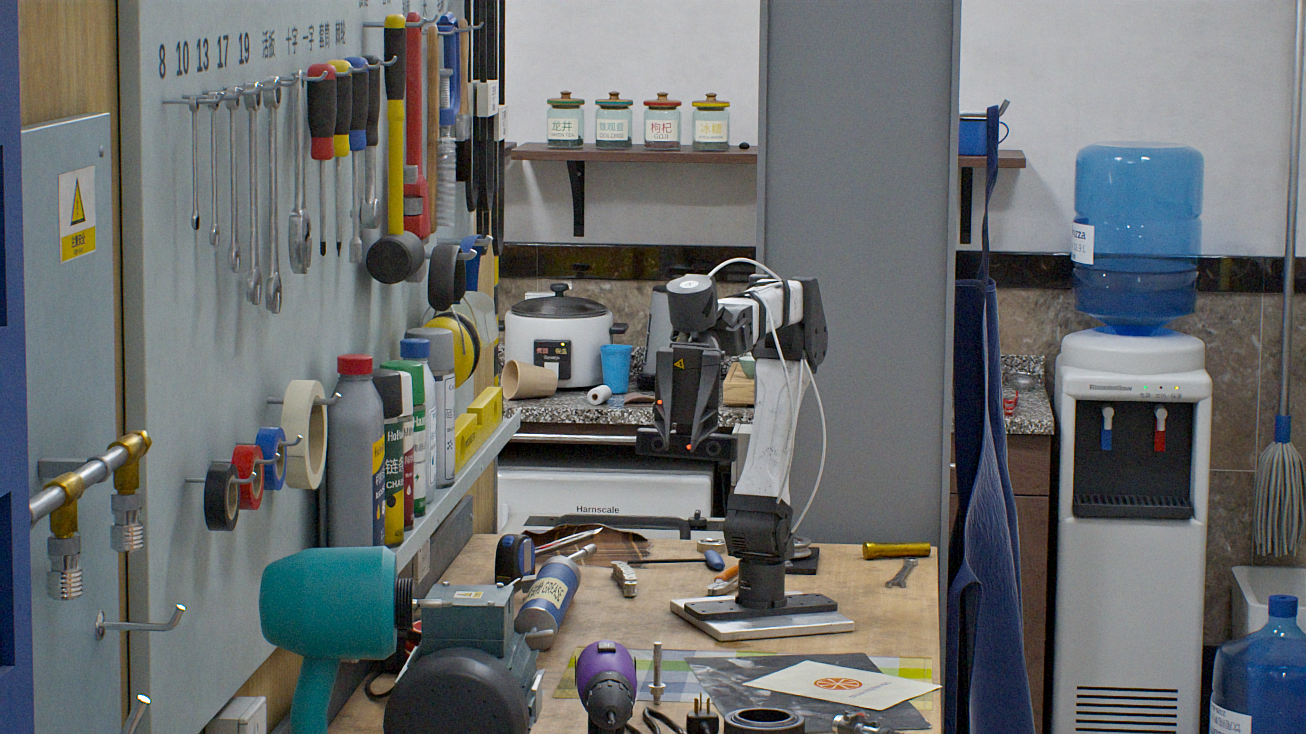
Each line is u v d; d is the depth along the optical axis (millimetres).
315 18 3190
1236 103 6325
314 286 3217
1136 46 6327
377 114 3332
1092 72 6344
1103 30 6329
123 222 2503
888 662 3677
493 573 4172
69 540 2133
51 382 2251
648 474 6061
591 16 6427
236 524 2871
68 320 2293
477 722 3039
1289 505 6251
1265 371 6383
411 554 3344
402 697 3044
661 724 3381
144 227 2504
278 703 3181
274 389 3027
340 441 3180
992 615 4538
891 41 4338
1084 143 6368
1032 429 5917
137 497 2303
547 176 6488
